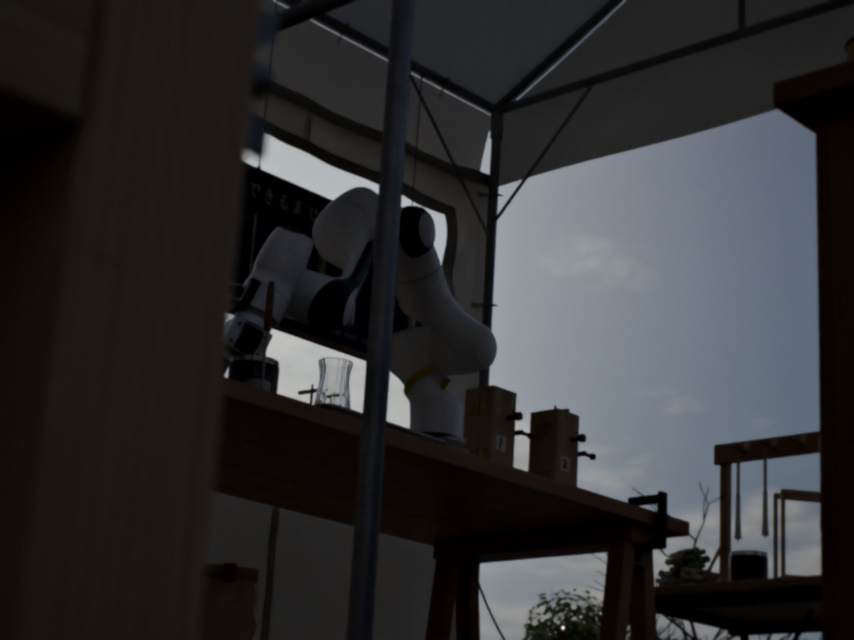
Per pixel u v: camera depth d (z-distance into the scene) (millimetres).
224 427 2791
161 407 338
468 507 3313
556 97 4185
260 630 3465
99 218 334
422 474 3046
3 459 323
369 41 3936
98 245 333
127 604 324
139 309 338
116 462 327
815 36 3685
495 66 4158
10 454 322
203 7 365
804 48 3698
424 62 4077
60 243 330
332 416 2754
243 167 366
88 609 317
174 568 334
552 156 4136
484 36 4053
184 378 344
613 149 4009
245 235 3563
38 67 329
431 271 3493
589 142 4065
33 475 316
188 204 352
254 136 399
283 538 3554
